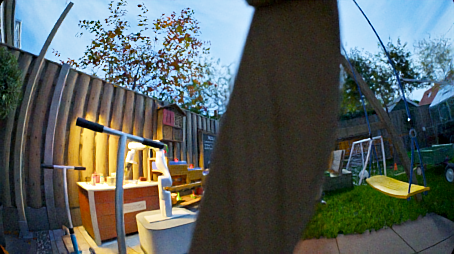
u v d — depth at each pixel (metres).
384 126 1.089
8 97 0.421
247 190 0.082
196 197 2.337
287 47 0.085
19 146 0.595
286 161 0.076
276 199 0.074
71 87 1.253
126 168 1.367
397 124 4.247
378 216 0.897
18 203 0.460
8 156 0.518
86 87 1.436
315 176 0.068
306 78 0.077
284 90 0.082
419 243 0.326
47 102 0.996
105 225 0.955
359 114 6.636
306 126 0.074
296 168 0.073
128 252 0.849
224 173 0.090
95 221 0.881
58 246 0.560
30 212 0.597
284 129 0.079
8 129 0.548
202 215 0.092
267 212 0.075
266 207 0.076
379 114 1.104
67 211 0.609
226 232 0.083
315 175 0.068
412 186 0.358
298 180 0.071
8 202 0.401
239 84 0.096
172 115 2.581
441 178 0.734
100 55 3.787
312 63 0.077
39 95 0.890
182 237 0.913
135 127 2.067
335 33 0.072
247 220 0.079
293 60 0.082
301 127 0.075
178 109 2.775
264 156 0.081
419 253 0.263
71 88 1.253
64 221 0.909
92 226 0.845
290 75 0.082
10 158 0.545
